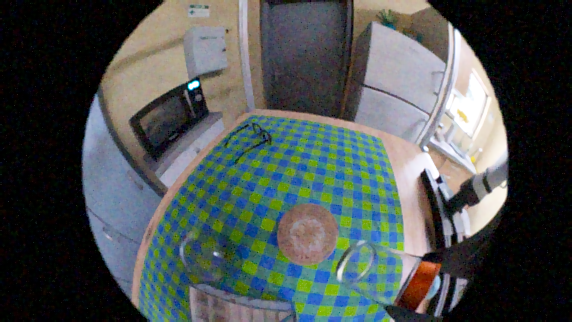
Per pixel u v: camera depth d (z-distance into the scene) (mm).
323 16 536
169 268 113
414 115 486
